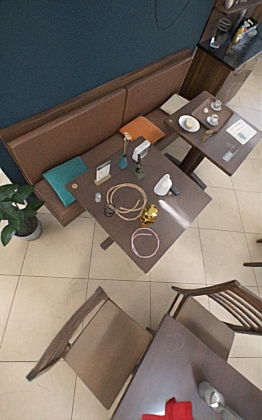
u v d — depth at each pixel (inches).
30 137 46.19
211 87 87.61
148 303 66.86
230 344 49.70
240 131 70.25
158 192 50.54
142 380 34.24
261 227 89.95
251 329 46.47
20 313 58.98
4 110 41.06
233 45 85.95
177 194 52.42
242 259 80.92
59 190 56.16
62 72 44.79
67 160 63.72
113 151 70.37
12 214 46.88
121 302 65.43
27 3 31.57
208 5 68.09
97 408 52.99
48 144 52.00
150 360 35.72
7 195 44.39
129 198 49.82
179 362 36.43
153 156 57.58
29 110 45.39
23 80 39.62
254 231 88.24
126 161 51.37
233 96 123.16
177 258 75.85
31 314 59.38
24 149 47.06
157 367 35.46
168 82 77.33
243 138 68.81
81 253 69.94
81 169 59.95
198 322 50.55
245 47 87.39
